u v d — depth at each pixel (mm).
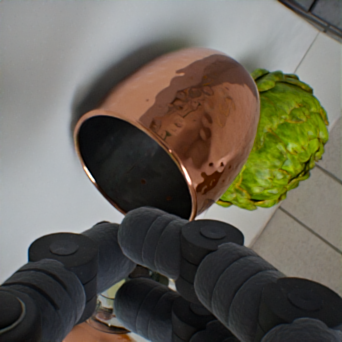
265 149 399
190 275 166
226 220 641
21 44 237
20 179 300
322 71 570
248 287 146
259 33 444
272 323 133
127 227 179
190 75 280
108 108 270
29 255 172
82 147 310
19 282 156
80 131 296
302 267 620
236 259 156
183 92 271
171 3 312
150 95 268
